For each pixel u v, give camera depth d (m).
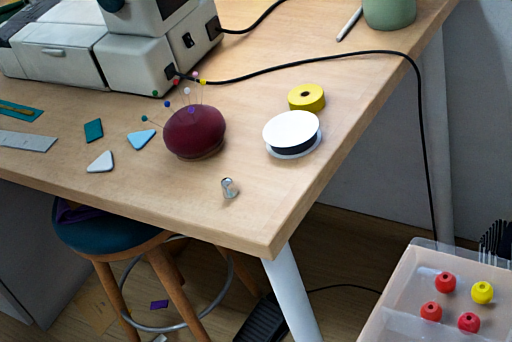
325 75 0.848
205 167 0.747
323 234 1.696
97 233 1.085
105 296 1.626
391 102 1.311
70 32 0.860
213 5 0.889
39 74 0.914
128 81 0.844
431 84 1.135
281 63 0.880
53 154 0.805
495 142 1.281
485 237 1.277
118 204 0.727
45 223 1.488
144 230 1.087
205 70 0.892
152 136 0.798
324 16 0.958
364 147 1.448
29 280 1.479
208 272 1.647
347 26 0.914
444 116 1.197
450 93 1.232
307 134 0.736
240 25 0.971
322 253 1.653
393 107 1.320
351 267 1.614
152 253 1.164
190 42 0.859
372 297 1.547
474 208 1.455
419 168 1.429
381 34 0.905
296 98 0.790
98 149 0.798
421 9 0.944
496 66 1.140
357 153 1.473
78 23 0.880
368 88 0.817
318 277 1.602
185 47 0.861
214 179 0.731
